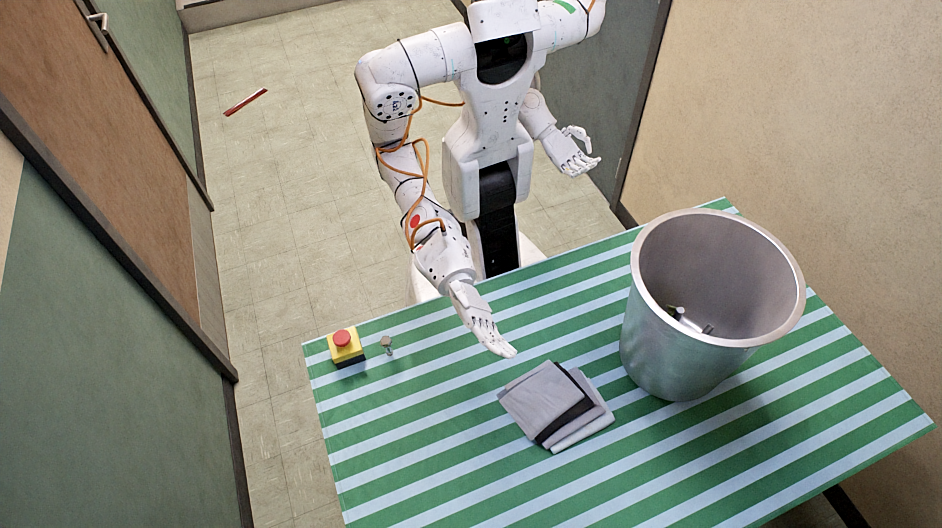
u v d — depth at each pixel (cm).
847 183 132.0
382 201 259.4
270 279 232.3
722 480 106.9
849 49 120.2
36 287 100.5
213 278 222.2
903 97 112.3
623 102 216.0
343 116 299.8
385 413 116.7
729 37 152.6
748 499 104.6
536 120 133.8
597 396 116.6
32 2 134.2
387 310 221.8
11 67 114.2
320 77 323.2
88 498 94.7
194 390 163.6
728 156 169.0
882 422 113.2
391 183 119.0
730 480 106.8
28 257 101.0
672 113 188.4
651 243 107.5
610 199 252.7
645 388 116.7
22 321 93.0
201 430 158.3
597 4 108.3
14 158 106.8
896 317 130.5
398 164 119.7
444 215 111.2
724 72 158.9
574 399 113.7
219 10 353.5
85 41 163.5
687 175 191.7
